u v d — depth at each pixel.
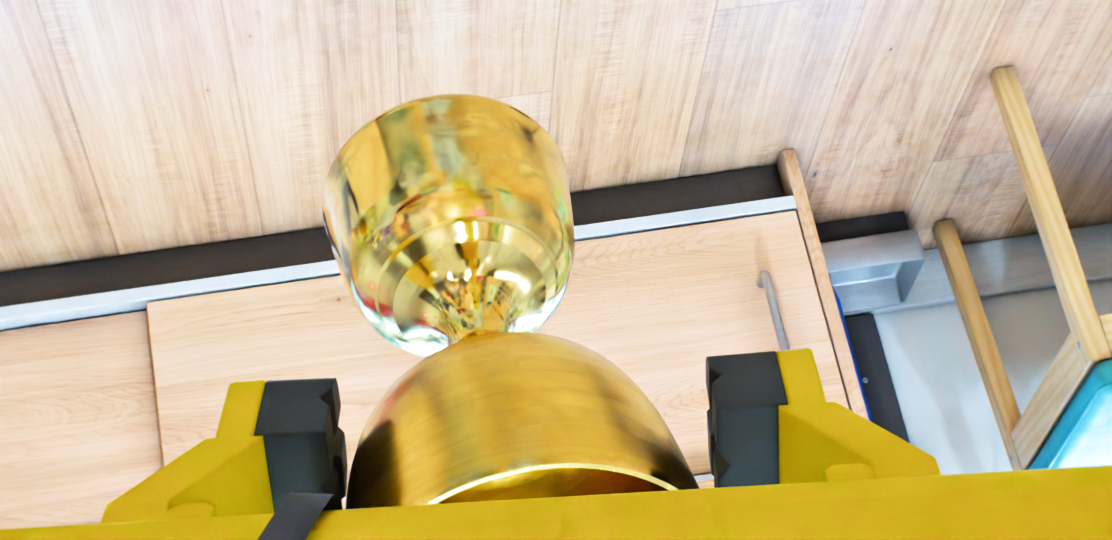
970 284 2.869
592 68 2.351
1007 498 0.219
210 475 0.248
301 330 2.477
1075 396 2.433
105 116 2.246
